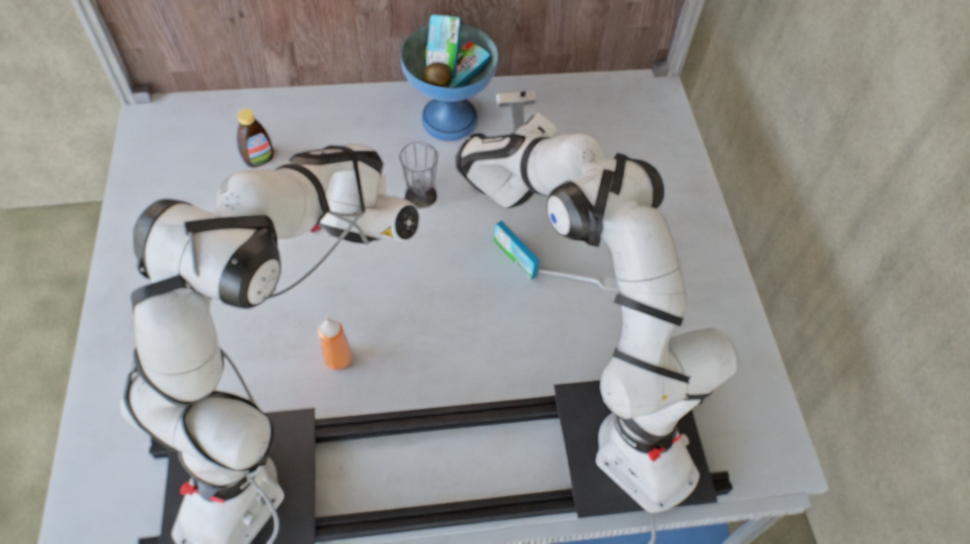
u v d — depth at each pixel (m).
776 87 2.407
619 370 1.332
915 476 1.931
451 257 1.955
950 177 1.706
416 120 2.207
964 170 1.663
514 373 1.787
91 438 1.648
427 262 1.943
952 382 1.766
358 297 1.876
